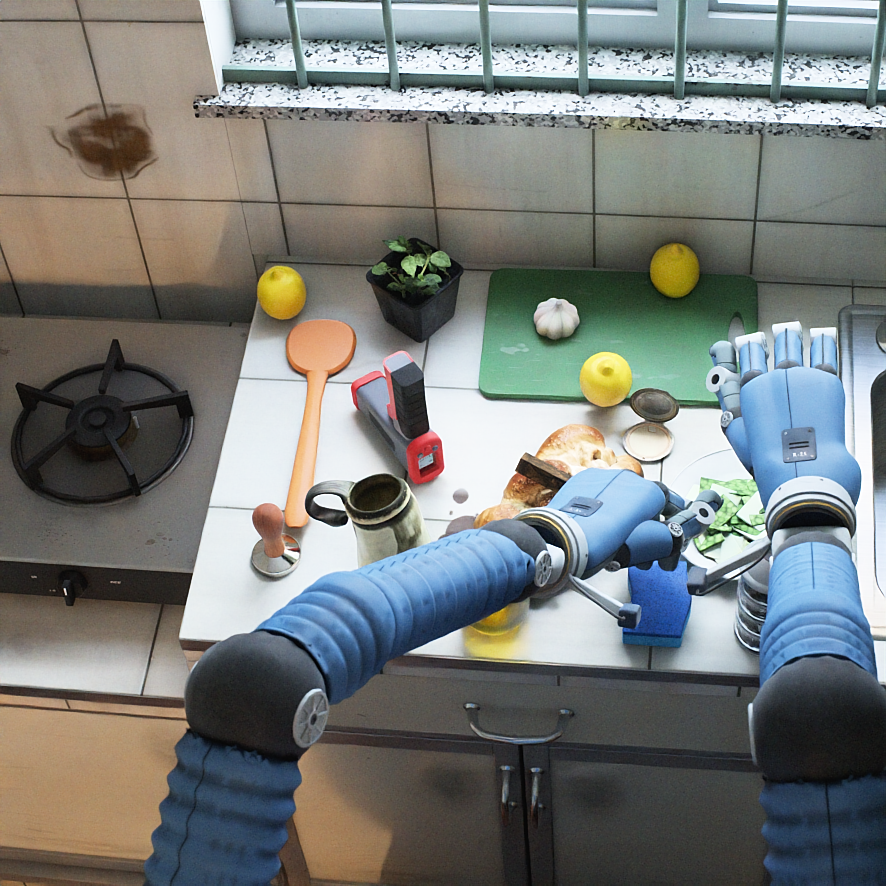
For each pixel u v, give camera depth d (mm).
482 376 2353
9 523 2329
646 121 2232
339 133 2331
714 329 2374
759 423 1931
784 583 1624
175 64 2270
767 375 1958
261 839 1433
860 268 2407
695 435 2287
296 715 1437
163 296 2614
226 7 2310
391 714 2267
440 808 2465
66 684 2294
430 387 2362
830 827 1360
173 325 2514
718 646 2103
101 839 2683
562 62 2296
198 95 2306
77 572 2309
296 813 2529
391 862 2616
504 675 2136
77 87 2318
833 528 1837
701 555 2163
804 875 1364
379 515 2062
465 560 1695
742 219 2365
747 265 2429
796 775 1377
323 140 2343
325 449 2313
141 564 2278
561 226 2414
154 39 2242
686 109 2230
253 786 1432
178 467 2365
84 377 2465
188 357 2477
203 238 2511
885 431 2411
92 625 2345
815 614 1489
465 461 2287
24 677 2305
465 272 2478
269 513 2142
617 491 1976
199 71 2275
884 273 2409
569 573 1864
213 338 2494
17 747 2484
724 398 2005
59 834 2688
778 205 2338
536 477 2154
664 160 2302
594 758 2296
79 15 2225
